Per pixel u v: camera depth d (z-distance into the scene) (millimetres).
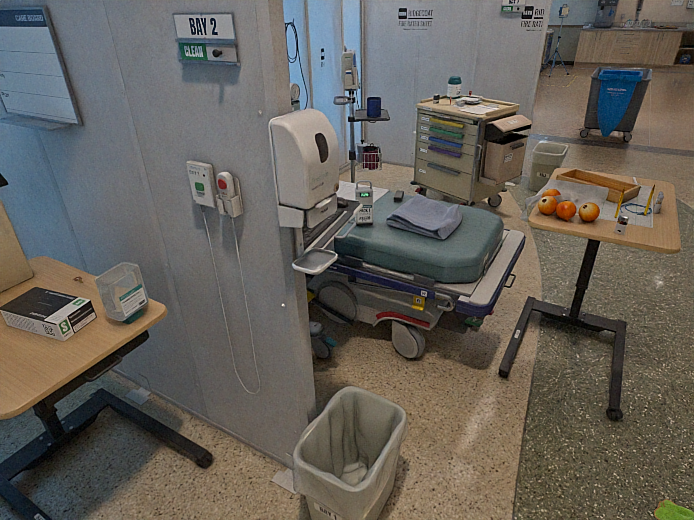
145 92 1299
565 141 5827
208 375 1853
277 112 1090
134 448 1945
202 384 1915
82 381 1281
